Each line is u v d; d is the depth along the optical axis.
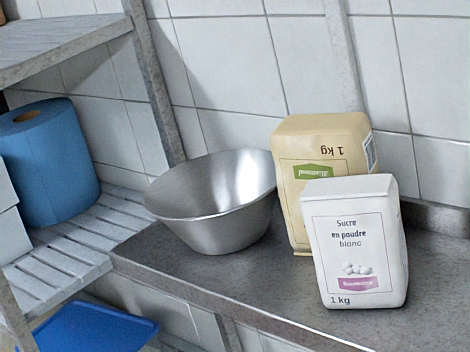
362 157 0.830
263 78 1.018
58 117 1.305
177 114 1.205
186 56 1.117
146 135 1.303
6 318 1.032
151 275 1.002
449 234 0.887
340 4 0.846
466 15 0.742
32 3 1.384
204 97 1.132
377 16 0.830
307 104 0.980
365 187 0.738
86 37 1.057
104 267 1.172
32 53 1.042
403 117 0.872
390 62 0.847
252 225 0.953
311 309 0.823
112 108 1.345
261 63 1.006
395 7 0.803
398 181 0.926
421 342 0.721
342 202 0.737
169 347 1.570
